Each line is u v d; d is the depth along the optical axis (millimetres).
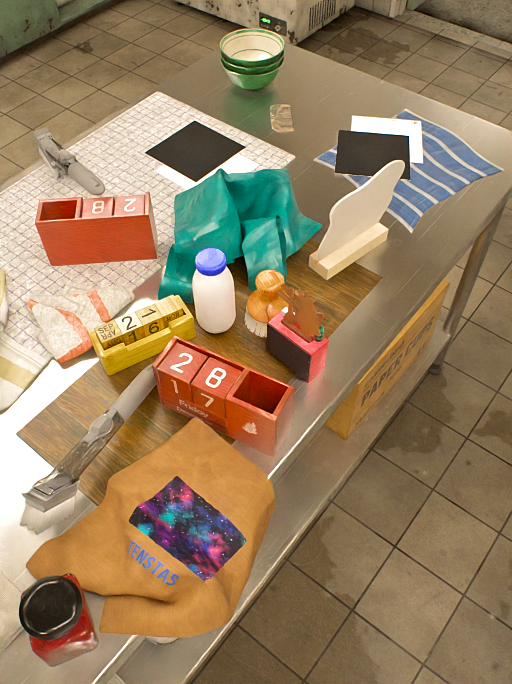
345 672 1424
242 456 856
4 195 1191
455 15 3320
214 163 1240
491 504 1666
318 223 1135
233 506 813
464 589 1533
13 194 1192
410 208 1160
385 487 1699
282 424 824
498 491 1688
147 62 3042
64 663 704
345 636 1472
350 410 1449
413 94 1395
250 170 1226
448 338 1756
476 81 2920
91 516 800
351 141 1283
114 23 3291
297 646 1460
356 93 1398
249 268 1002
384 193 1013
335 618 1497
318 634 1475
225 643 1465
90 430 827
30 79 2964
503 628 1477
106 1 3305
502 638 1463
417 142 1282
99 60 3060
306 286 1047
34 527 801
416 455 1756
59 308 1005
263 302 952
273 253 1004
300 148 1276
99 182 1026
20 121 2753
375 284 1048
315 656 1446
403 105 1368
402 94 1395
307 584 1546
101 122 1339
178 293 1009
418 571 1562
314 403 910
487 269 2185
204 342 978
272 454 852
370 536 1618
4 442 876
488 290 2126
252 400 881
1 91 2905
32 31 3029
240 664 1437
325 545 1605
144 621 716
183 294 1006
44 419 897
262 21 3055
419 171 1227
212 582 730
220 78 1440
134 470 828
